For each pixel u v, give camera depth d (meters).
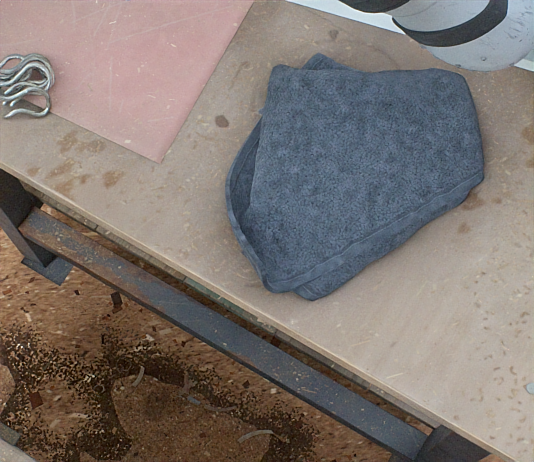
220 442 1.735
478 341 0.967
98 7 1.066
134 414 1.749
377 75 0.994
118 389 1.761
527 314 0.974
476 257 0.989
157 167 1.018
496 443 0.942
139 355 1.775
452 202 0.981
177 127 1.028
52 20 1.062
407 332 0.970
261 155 0.992
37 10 1.065
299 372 1.542
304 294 0.968
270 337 1.767
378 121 0.975
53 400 1.750
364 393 1.741
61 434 1.738
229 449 1.732
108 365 1.773
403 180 0.966
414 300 0.979
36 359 1.774
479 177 0.982
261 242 0.983
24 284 1.796
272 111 0.998
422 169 0.971
